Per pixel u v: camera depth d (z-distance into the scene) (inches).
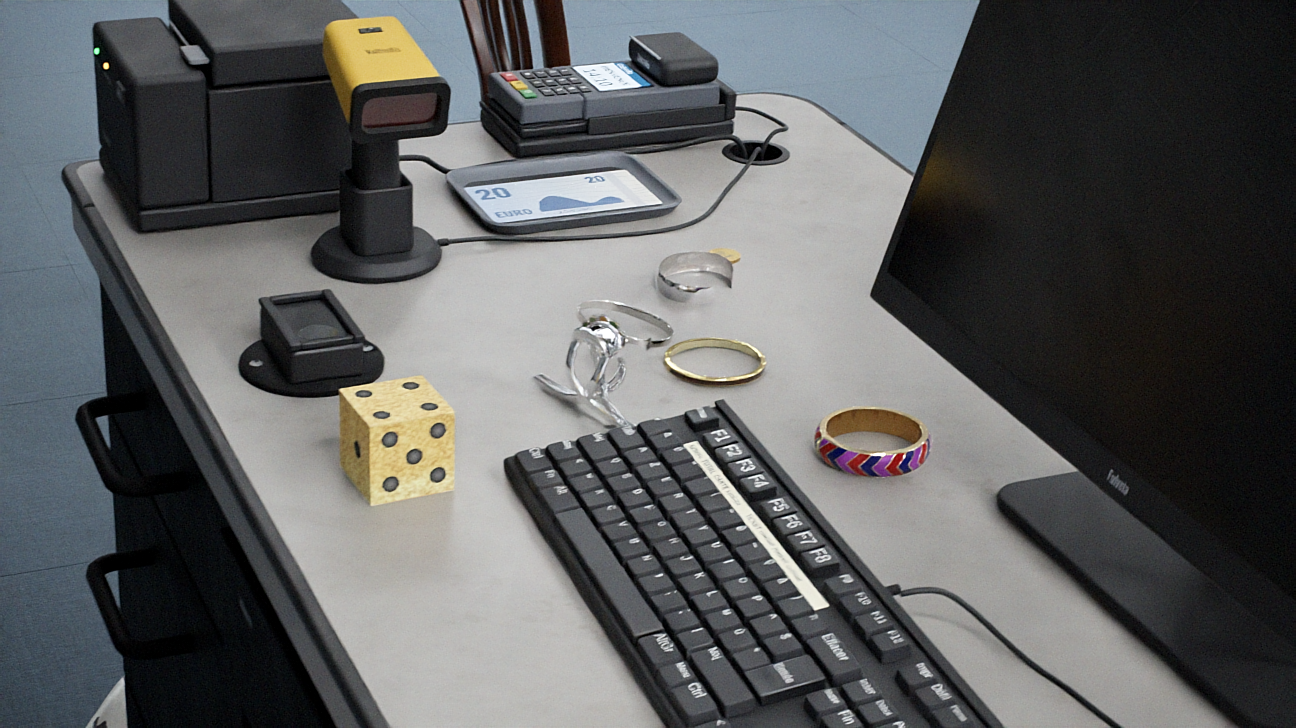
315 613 49.13
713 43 209.98
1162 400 48.02
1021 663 48.50
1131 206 49.67
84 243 69.88
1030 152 52.91
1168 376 47.96
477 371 59.64
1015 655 48.76
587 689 46.97
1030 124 53.05
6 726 112.16
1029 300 52.22
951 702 44.89
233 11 67.98
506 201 69.54
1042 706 47.11
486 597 49.93
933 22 218.30
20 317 152.91
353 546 51.60
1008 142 53.66
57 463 135.57
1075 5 52.23
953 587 51.11
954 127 55.56
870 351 61.68
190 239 66.43
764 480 52.44
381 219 64.20
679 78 74.17
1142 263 49.12
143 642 65.58
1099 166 50.75
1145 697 47.56
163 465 66.41
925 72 205.21
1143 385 48.58
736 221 69.33
